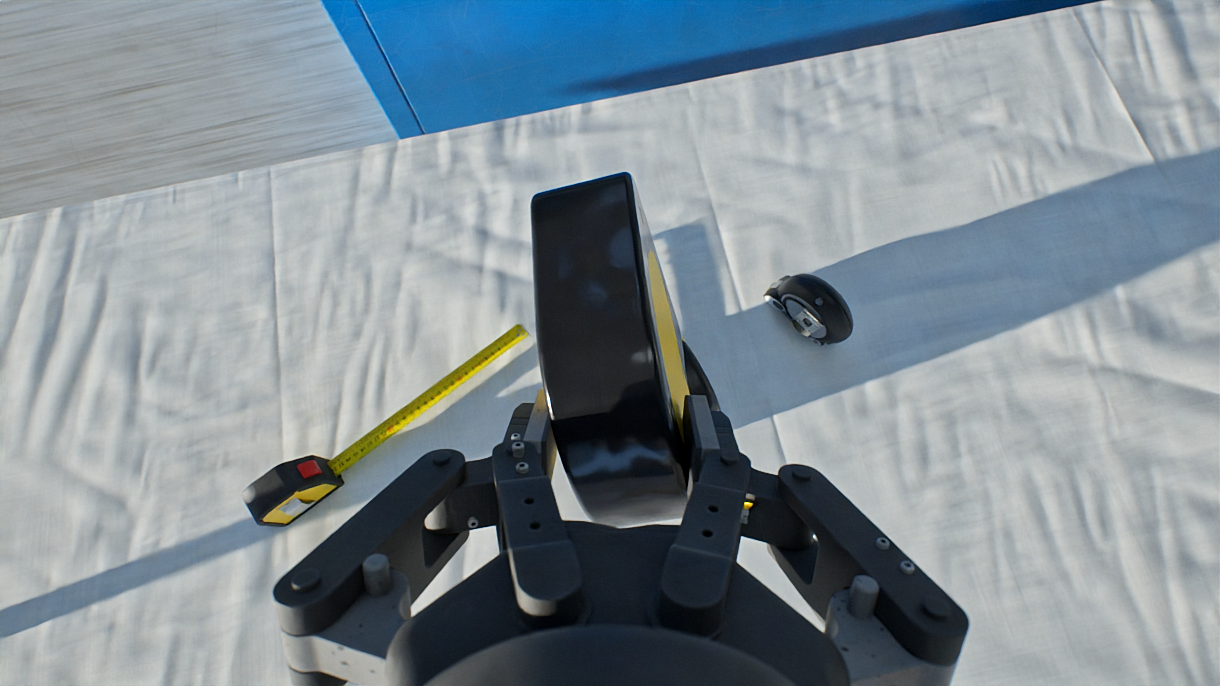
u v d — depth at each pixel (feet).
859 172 1.883
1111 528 1.559
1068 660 1.477
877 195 1.858
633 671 0.251
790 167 1.897
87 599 1.602
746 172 1.897
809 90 1.976
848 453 1.638
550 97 2.453
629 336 0.596
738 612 0.396
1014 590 1.526
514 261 1.839
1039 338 1.710
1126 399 1.652
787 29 2.400
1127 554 1.540
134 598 1.598
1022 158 1.876
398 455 1.681
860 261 1.797
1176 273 1.750
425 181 1.931
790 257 1.809
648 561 0.437
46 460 1.714
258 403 1.739
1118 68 1.957
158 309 1.836
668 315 0.822
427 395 1.701
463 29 2.060
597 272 0.630
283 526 1.617
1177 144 1.870
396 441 1.693
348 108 3.146
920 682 0.396
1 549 1.647
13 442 1.733
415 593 0.493
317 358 1.772
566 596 0.366
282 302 1.828
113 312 1.839
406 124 2.411
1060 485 1.594
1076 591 1.520
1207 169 1.842
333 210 1.913
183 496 1.671
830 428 1.659
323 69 2.888
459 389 1.729
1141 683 1.457
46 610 1.598
